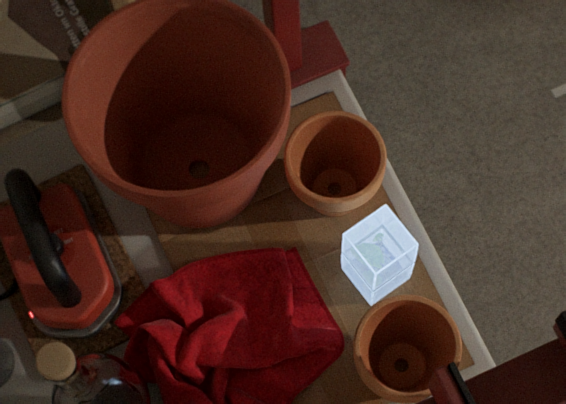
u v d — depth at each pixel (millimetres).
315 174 1019
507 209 1833
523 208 1833
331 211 948
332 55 1062
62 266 900
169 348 940
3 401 975
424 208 1836
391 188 1029
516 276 1798
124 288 996
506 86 1901
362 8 1952
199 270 994
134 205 1029
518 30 1933
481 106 1890
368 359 925
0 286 1007
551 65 1912
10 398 976
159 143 1031
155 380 975
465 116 1885
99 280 951
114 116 951
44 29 1556
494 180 1849
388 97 1899
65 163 1043
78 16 1561
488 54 1920
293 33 986
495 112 1886
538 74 1907
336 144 991
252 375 969
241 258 1001
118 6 1236
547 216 1828
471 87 1902
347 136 977
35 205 909
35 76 1534
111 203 1030
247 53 919
